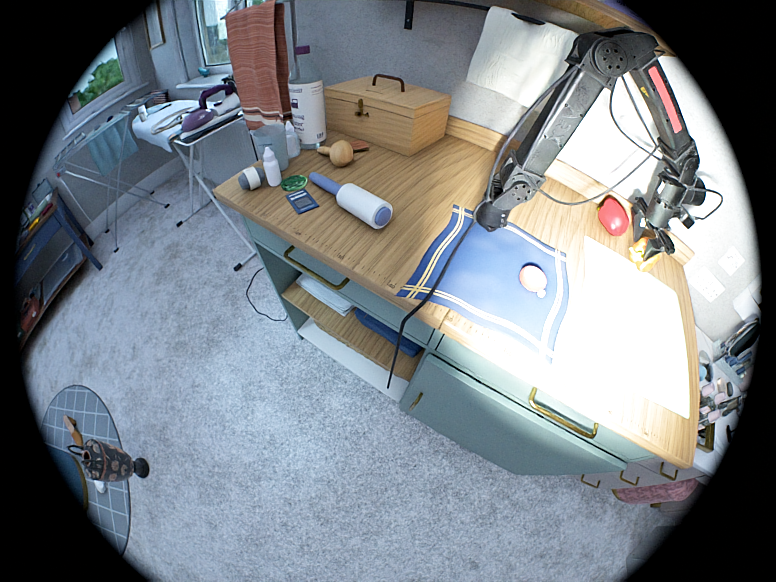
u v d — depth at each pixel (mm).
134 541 576
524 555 752
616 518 778
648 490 640
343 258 439
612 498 850
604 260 483
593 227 549
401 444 1058
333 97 630
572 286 437
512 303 407
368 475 977
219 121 832
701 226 432
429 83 683
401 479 973
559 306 406
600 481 734
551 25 306
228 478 900
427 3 483
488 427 653
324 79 846
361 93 583
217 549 698
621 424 294
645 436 277
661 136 267
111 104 1164
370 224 449
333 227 479
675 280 480
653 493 610
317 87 519
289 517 844
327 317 928
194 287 1435
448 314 391
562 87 274
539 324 387
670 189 306
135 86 1354
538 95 437
